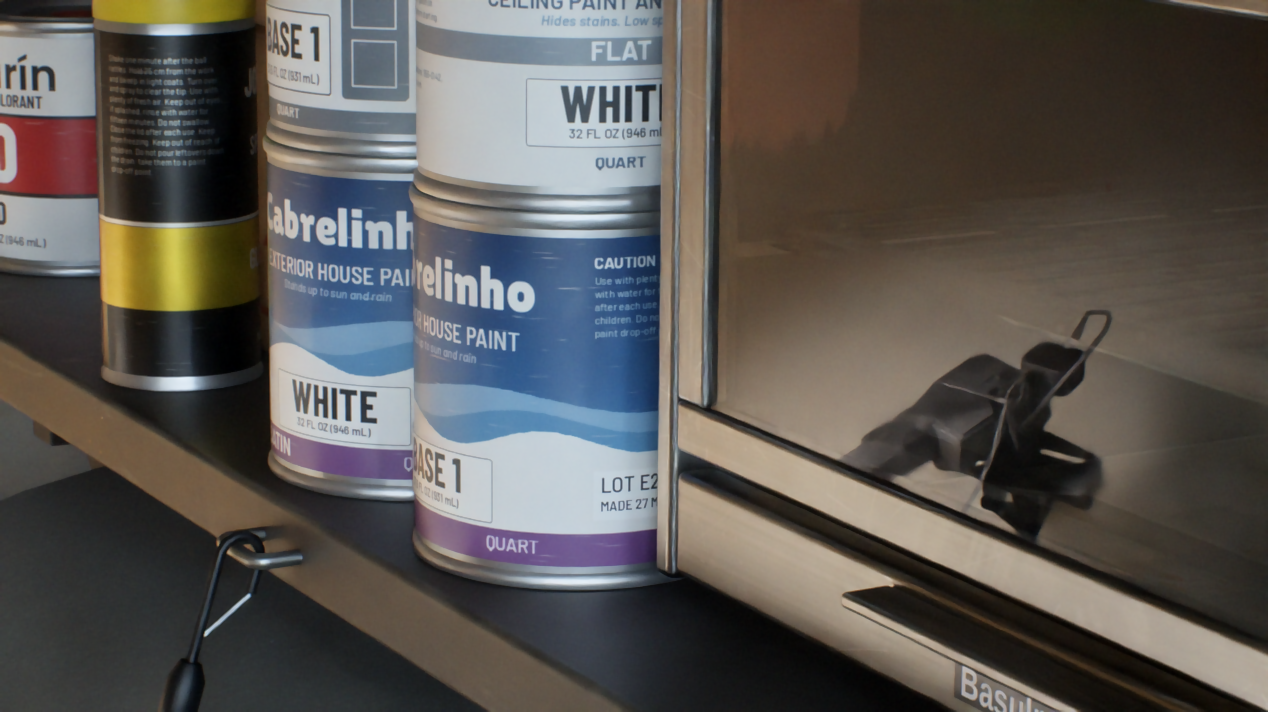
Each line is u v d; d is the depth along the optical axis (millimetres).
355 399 1076
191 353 1237
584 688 895
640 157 953
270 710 1208
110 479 1500
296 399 1091
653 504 981
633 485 976
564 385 966
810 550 869
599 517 976
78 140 1450
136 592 1350
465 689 965
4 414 2427
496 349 969
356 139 1056
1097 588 752
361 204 1061
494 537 983
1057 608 768
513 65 947
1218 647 713
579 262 957
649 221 959
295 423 1094
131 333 1238
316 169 1066
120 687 1266
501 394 971
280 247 1088
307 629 1278
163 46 1208
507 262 961
